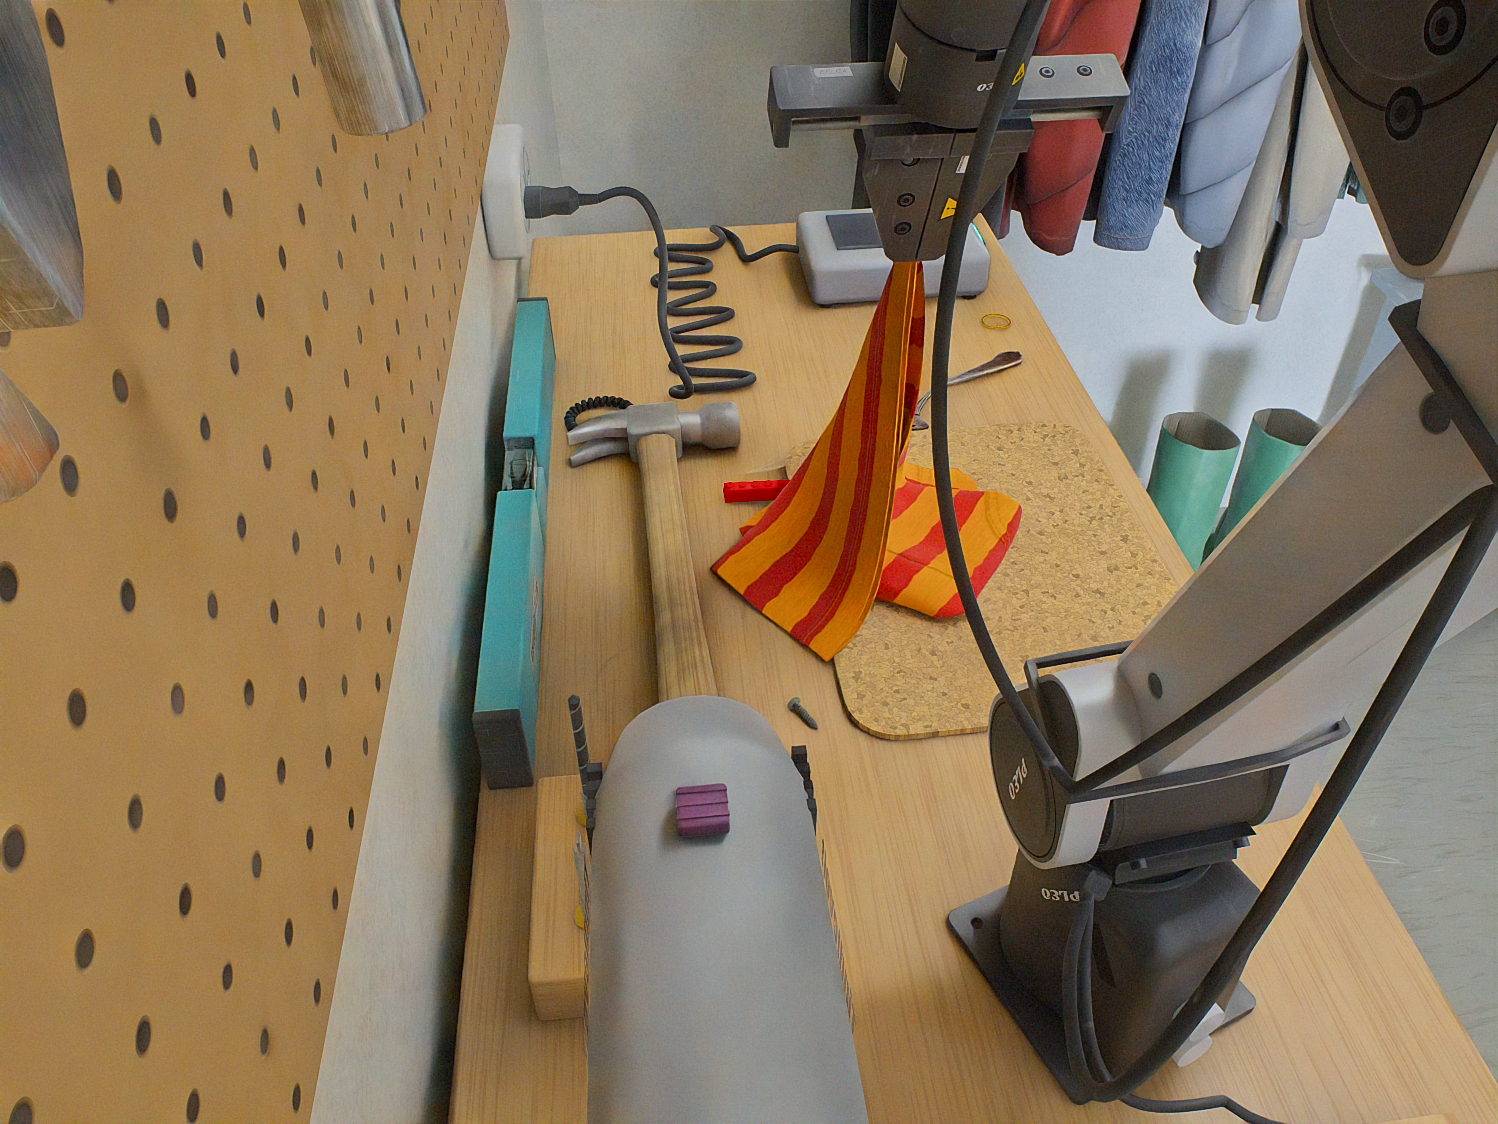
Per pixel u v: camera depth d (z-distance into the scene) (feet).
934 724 1.911
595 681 2.018
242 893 0.768
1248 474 5.706
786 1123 0.734
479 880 1.716
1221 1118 1.438
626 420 2.479
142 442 0.670
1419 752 5.635
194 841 0.700
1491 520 0.659
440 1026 1.644
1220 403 6.633
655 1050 0.773
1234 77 3.717
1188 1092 1.463
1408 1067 1.483
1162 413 6.639
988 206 3.898
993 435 2.537
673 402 2.521
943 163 1.686
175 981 0.661
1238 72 3.701
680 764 0.947
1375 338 6.089
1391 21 0.620
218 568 0.768
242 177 0.870
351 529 1.098
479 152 2.164
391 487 1.271
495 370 2.703
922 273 1.926
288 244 0.970
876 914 1.662
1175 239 5.945
